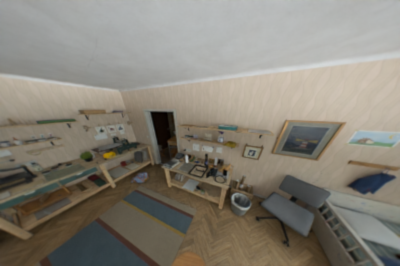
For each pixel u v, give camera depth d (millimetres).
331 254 1058
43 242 1234
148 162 2754
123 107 2444
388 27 517
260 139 1430
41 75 1269
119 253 1136
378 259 767
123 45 664
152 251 1152
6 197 1087
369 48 699
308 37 590
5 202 1088
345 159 1130
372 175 1063
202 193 1714
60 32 550
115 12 436
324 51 735
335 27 517
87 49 709
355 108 945
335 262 1007
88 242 1229
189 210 1614
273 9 423
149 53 761
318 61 892
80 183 1969
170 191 1990
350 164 1130
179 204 1715
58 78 1397
